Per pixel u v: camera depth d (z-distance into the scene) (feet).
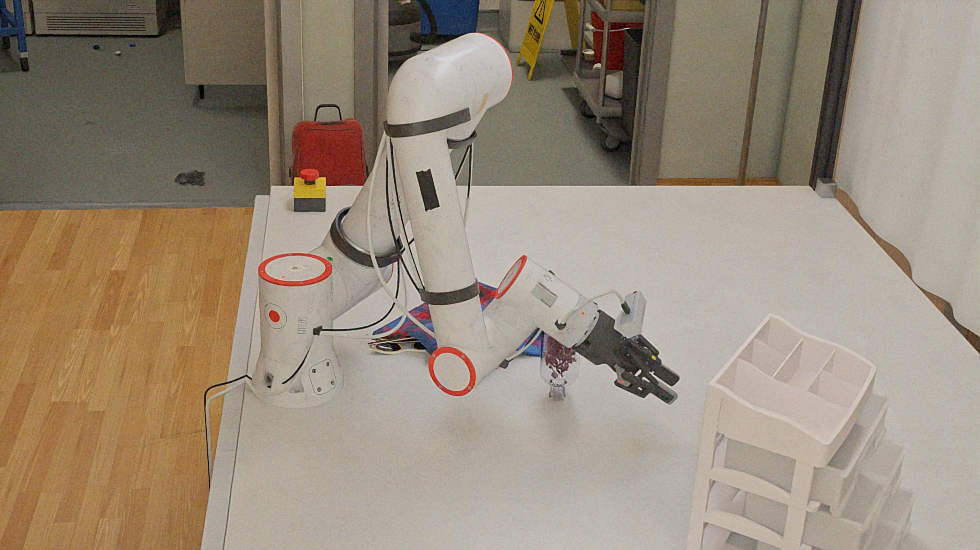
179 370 11.549
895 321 7.898
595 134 17.924
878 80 9.222
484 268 8.345
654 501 6.071
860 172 9.562
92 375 11.406
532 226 9.007
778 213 9.419
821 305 8.057
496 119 18.338
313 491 6.029
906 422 6.819
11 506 9.620
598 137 17.814
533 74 20.454
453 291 6.046
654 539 5.804
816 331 7.731
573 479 6.208
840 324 7.829
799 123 14.824
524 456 6.371
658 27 14.556
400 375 7.045
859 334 7.719
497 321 6.381
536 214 9.209
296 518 5.834
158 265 13.509
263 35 17.997
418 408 6.740
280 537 5.703
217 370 11.577
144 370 11.523
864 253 8.822
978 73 7.661
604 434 6.586
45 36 21.267
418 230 5.994
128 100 18.420
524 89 19.704
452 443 6.451
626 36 16.091
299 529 5.761
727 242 8.895
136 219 14.578
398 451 6.365
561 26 21.456
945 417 6.882
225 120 17.805
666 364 7.283
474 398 6.856
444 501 6.000
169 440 10.516
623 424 6.682
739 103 15.123
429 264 6.031
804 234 9.082
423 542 5.713
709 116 15.144
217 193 15.379
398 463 6.269
